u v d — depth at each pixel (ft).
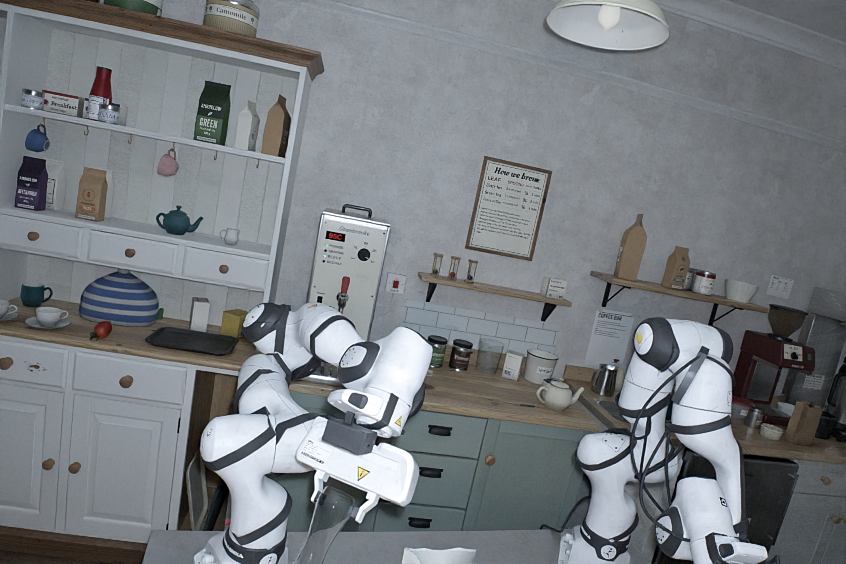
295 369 4.226
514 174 8.089
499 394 7.354
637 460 4.090
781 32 8.181
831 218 9.048
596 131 8.177
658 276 8.760
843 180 8.953
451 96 7.777
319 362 4.322
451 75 7.724
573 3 4.004
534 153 8.101
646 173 8.413
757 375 8.832
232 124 7.359
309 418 3.424
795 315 9.286
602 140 8.216
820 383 9.283
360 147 7.724
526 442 6.924
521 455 6.948
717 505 3.203
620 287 8.696
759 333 8.826
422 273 8.020
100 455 6.492
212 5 6.316
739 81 8.364
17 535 6.462
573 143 8.159
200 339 7.035
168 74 7.125
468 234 8.133
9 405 6.245
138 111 7.153
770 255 8.997
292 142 6.708
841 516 7.787
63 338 6.130
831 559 7.949
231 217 7.578
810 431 7.640
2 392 6.182
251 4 6.445
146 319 7.101
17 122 6.486
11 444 6.310
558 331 8.665
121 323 6.937
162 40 6.282
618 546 4.174
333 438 2.578
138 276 7.536
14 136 6.479
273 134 7.004
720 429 3.383
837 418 8.451
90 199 6.630
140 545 6.745
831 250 9.162
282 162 6.768
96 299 6.829
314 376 6.392
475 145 7.954
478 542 4.590
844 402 8.392
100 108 6.397
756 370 8.811
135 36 6.231
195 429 7.157
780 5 7.541
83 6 5.988
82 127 7.084
